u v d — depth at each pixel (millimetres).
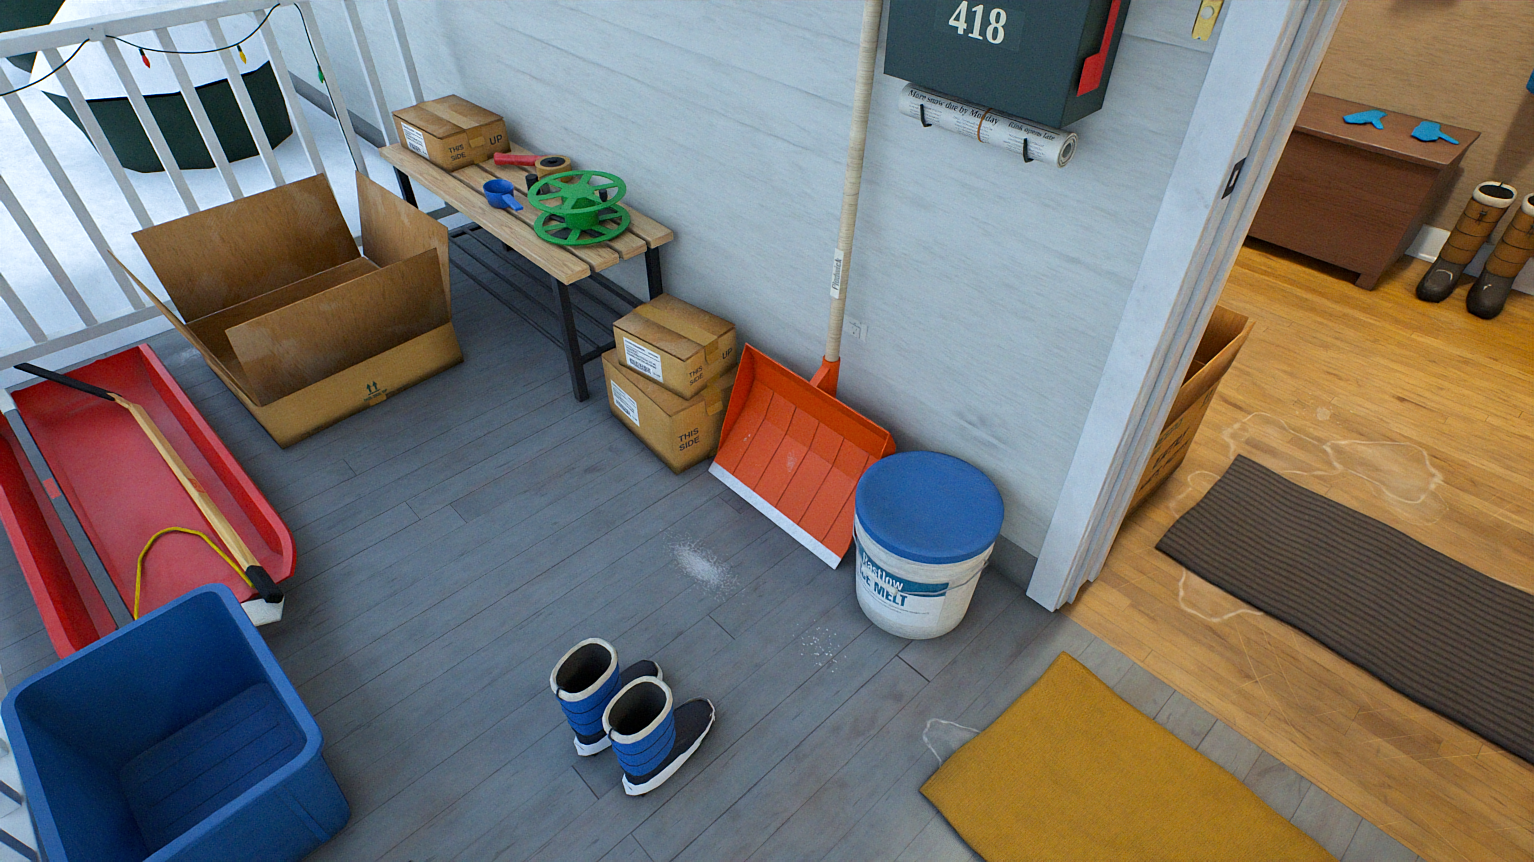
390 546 1964
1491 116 2654
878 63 1484
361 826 1471
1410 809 1483
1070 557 1687
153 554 1941
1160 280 1265
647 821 1475
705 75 1845
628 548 1955
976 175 1439
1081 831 1449
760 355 1979
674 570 1904
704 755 1567
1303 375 2443
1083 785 1512
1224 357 1809
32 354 2377
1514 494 2072
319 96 4035
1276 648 1738
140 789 1520
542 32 2255
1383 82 2817
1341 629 1756
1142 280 1287
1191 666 1706
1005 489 1747
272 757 1565
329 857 1432
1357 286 2812
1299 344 2562
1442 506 2042
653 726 1362
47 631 1787
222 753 1572
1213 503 2034
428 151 2509
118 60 2192
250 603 1680
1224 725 1607
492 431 2274
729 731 1604
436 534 1991
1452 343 2561
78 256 2638
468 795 1512
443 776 1539
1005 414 1654
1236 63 1053
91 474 2146
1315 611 1792
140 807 1495
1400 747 1571
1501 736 1573
